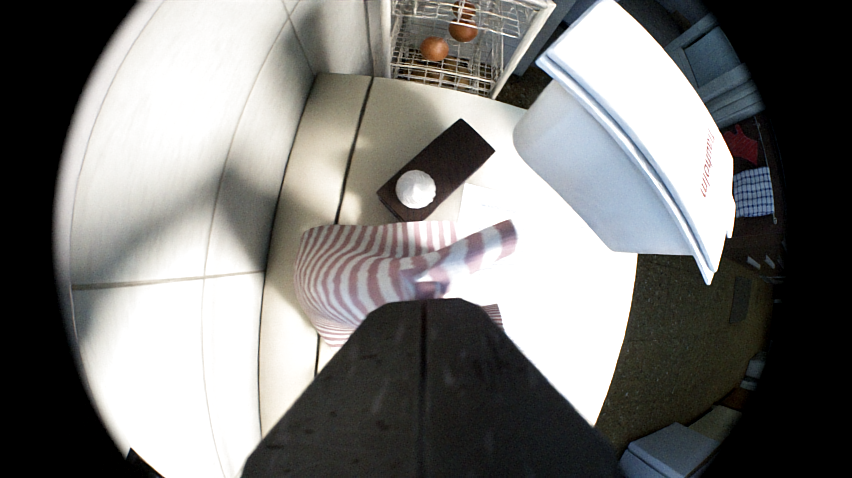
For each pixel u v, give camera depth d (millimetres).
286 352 310
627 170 121
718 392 1225
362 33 479
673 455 725
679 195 95
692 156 98
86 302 58
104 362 64
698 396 1187
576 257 343
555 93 126
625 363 1129
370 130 333
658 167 96
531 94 1160
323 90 332
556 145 154
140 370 100
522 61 1048
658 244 140
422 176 274
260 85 213
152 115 98
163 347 131
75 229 50
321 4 261
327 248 271
